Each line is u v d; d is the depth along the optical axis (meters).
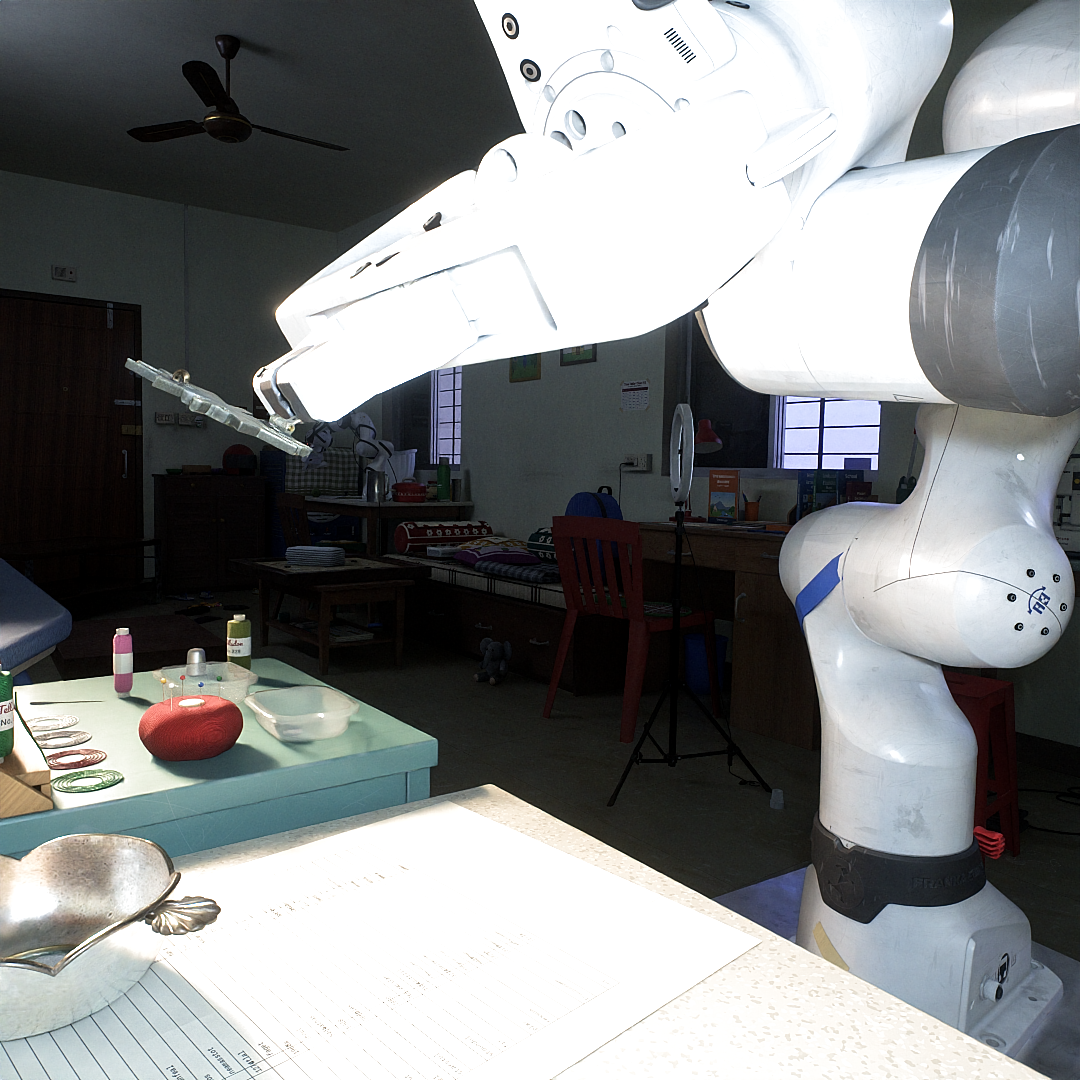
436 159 5.608
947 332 0.313
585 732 3.319
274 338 7.177
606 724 3.429
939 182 0.319
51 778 0.533
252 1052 0.334
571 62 0.297
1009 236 0.289
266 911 0.439
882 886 0.638
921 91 0.363
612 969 0.394
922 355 0.327
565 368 5.039
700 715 3.584
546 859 0.504
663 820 2.495
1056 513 2.970
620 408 4.678
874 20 0.322
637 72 0.281
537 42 0.301
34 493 6.239
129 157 5.688
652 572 3.914
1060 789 2.811
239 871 0.481
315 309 0.308
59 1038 0.339
